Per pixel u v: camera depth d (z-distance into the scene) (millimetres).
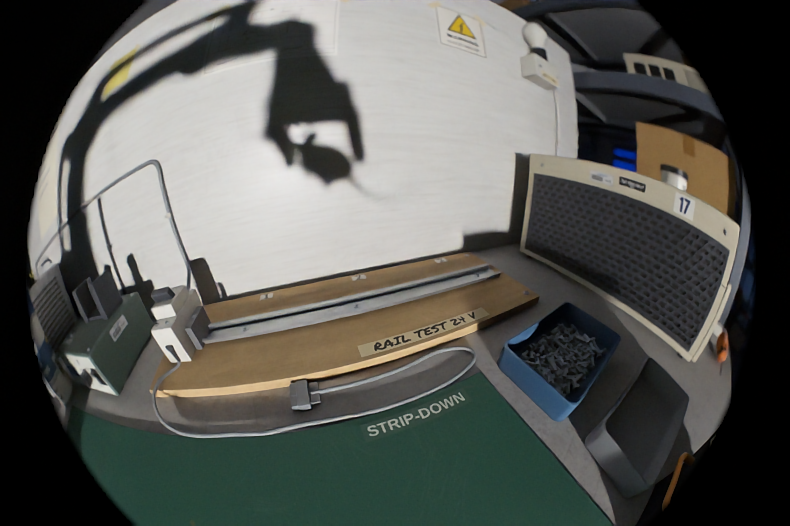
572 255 295
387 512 82
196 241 252
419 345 212
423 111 294
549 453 99
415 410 155
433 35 232
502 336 225
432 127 311
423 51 245
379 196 332
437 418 147
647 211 153
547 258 348
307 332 230
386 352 204
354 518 77
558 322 226
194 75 144
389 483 102
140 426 82
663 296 141
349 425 144
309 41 188
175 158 191
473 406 153
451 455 117
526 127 366
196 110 175
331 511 80
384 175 320
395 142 304
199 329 195
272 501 78
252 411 147
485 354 206
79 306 83
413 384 182
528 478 87
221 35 126
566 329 203
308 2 147
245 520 56
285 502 80
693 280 89
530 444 111
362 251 360
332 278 360
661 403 75
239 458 102
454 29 231
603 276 242
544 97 346
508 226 455
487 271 335
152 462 57
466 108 312
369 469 111
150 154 165
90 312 110
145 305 238
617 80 233
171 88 134
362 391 177
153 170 178
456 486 95
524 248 400
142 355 168
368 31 206
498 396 157
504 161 382
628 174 168
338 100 249
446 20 218
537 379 141
